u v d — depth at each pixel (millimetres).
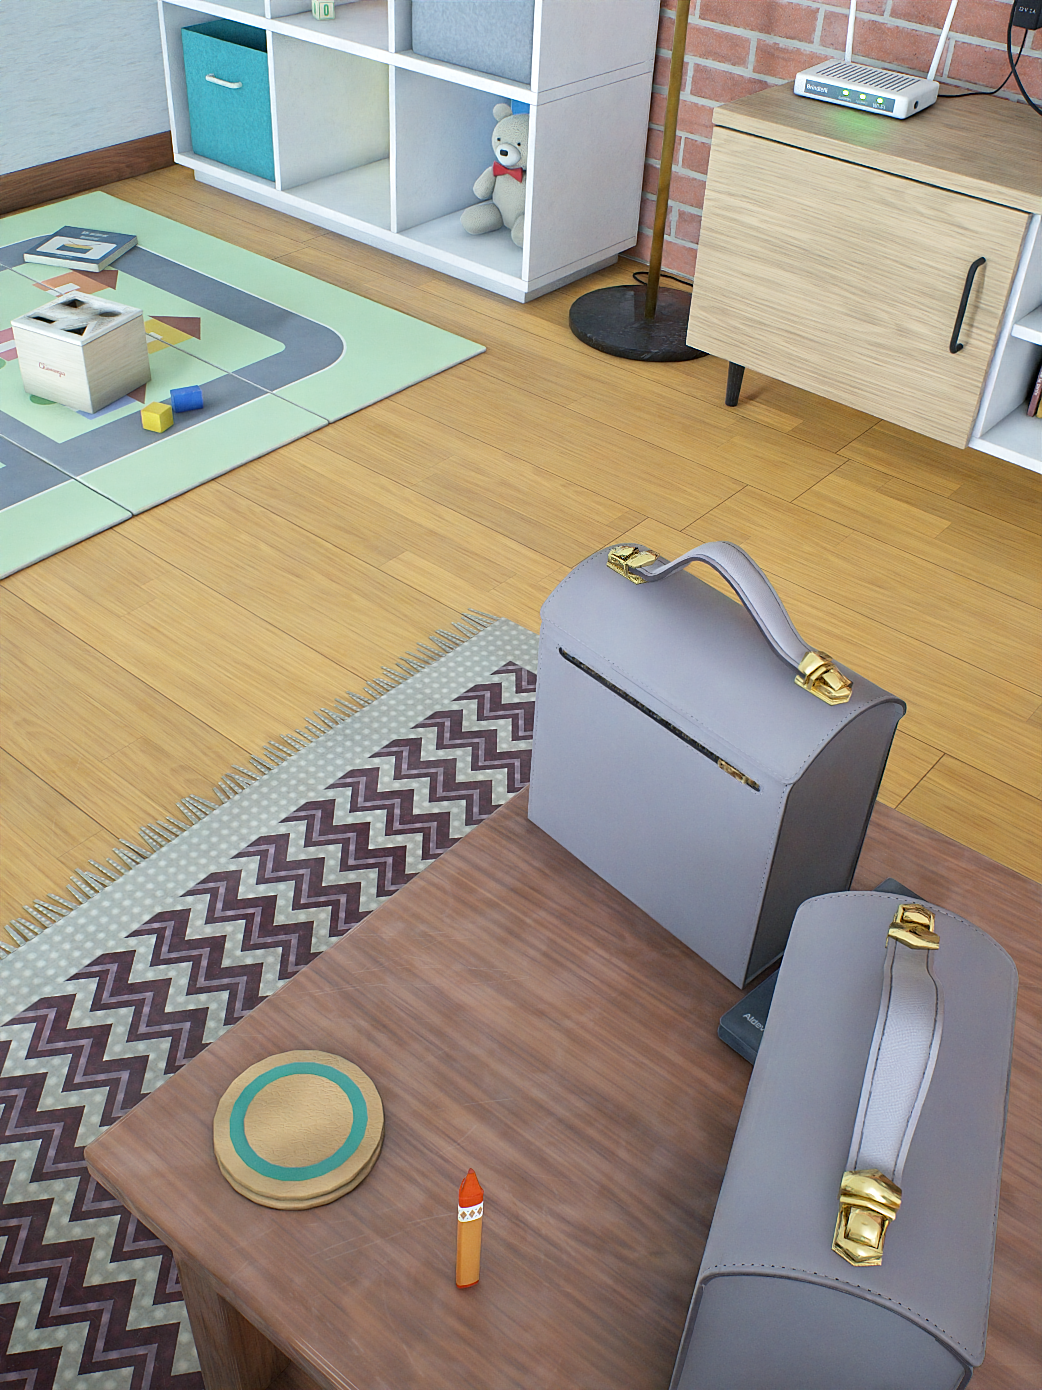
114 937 1385
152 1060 1272
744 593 762
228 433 2195
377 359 2429
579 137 2528
